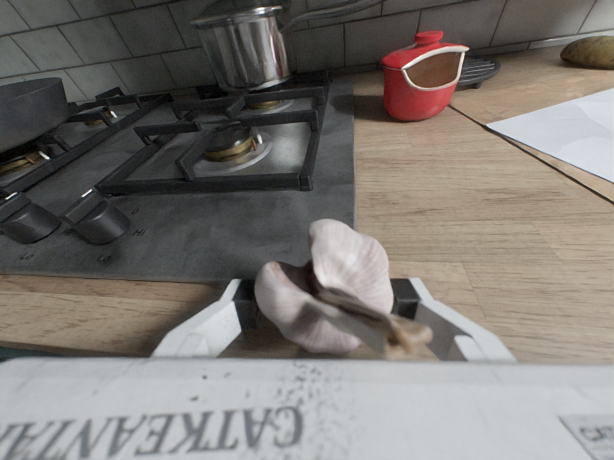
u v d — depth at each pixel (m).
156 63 0.560
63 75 0.610
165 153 0.333
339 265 0.077
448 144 0.260
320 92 0.320
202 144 0.244
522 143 0.238
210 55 0.332
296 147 0.290
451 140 0.265
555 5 0.412
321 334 0.079
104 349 0.148
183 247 0.191
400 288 0.094
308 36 0.485
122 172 0.278
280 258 0.169
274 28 0.311
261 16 0.293
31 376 0.057
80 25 0.521
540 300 0.132
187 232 0.204
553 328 0.122
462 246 0.164
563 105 0.279
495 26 0.441
